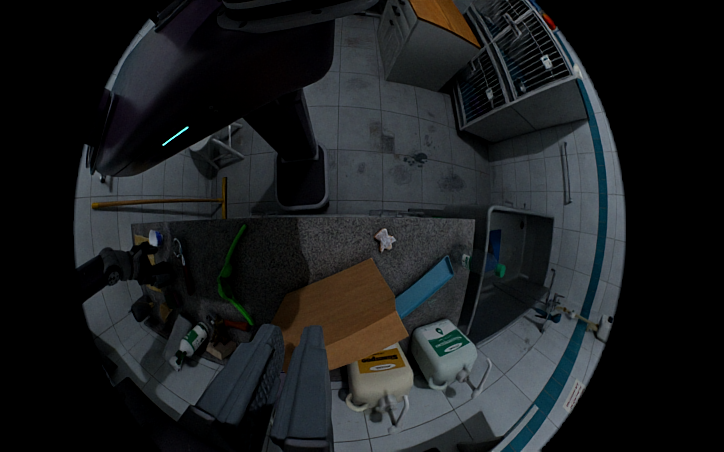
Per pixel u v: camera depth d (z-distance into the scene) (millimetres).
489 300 853
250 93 89
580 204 379
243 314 458
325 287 438
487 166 1505
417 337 514
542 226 810
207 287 453
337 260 495
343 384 469
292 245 475
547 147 652
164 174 609
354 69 1230
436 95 1343
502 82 628
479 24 506
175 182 733
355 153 1335
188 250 429
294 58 78
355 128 1309
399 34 780
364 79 1255
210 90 63
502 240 983
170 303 403
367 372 363
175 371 268
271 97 107
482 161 1489
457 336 450
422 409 330
